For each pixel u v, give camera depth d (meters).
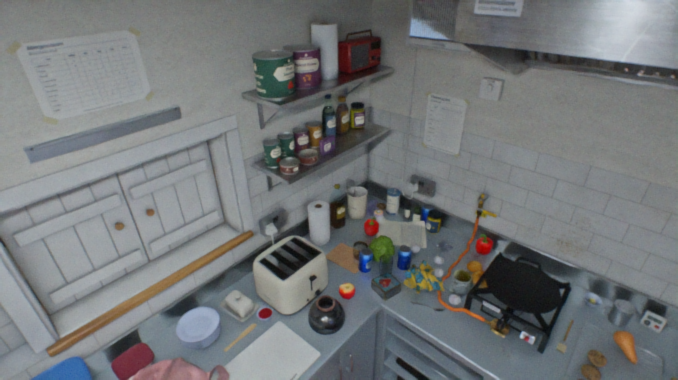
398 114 2.046
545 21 0.800
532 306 1.462
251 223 1.735
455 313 1.606
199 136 1.379
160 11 1.145
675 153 1.302
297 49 1.445
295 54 1.421
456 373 1.557
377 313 1.748
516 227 1.836
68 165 1.095
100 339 1.359
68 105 1.042
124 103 1.152
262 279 1.594
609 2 0.716
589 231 1.607
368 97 2.122
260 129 1.603
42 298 1.284
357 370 1.778
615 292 1.620
